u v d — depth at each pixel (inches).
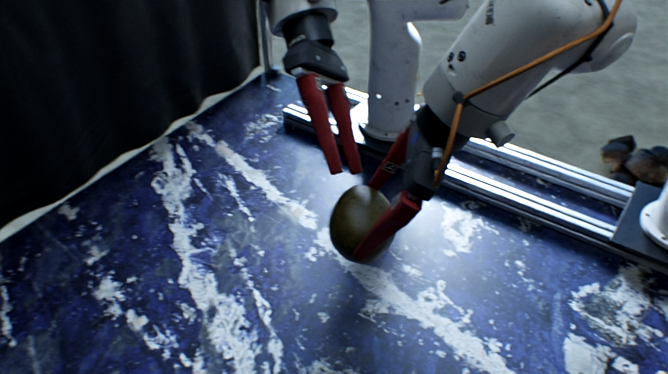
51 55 39.08
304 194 43.83
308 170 45.95
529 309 35.80
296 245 39.91
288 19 25.32
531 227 41.11
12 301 36.43
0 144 38.66
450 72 19.54
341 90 26.98
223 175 45.54
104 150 45.73
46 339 34.33
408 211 20.98
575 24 17.31
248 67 56.25
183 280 37.64
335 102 27.00
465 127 19.89
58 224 41.54
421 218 41.84
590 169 92.91
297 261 38.82
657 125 101.89
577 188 43.69
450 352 33.55
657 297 36.45
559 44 17.73
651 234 38.05
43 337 34.43
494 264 38.55
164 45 46.86
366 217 24.03
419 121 21.33
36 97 39.04
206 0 48.82
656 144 97.78
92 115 43.67
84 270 38.31
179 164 46.59
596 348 33.71
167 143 48.69
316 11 25.29
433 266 38.44
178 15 46.34
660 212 37.92
